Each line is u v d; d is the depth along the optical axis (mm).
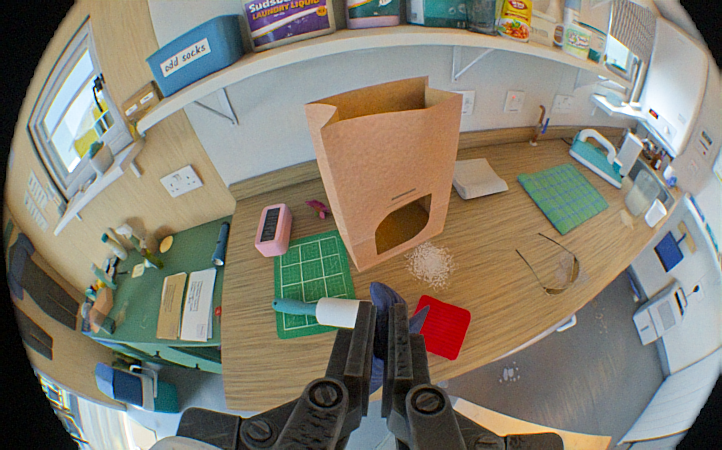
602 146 772
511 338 373
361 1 303
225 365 366
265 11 253
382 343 81
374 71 502
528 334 371
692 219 464
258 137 554
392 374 57
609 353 867
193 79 273
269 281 492
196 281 555
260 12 252
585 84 548
